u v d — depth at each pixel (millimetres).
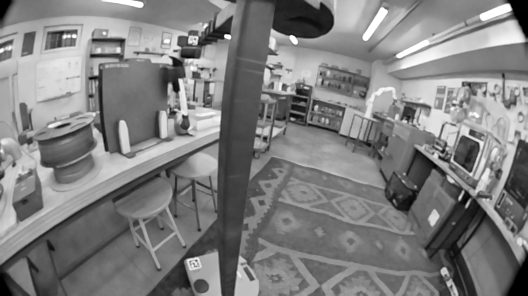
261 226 1179
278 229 1169
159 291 558
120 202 555
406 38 1529
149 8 1868
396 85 3116
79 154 232
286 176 1926
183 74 519
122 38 2044
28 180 102
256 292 576
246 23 141
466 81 805
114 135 385
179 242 909
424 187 1179
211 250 910
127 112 415
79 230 624
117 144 402
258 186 1670
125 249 707
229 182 211
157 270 675
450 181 790
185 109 544
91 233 668
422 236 937
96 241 640
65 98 1497
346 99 4307
